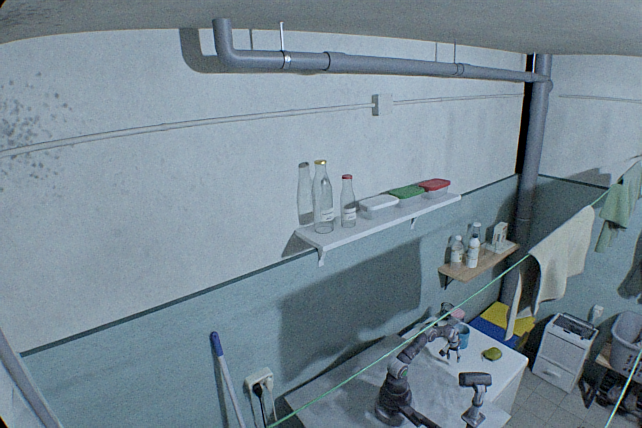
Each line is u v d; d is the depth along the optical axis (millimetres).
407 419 1273
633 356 1685
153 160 937
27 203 770
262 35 1025
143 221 964
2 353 668
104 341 975
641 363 1645
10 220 753
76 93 777
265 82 1075
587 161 2026
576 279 2254
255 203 1171
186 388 1197
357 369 1579
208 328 1190
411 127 1549
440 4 772
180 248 1053
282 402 1528
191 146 991
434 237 1913
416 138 1590
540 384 2312
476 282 2423
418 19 961
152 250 1002
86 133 816
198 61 936
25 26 569
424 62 1289
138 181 927
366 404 1389
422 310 2056
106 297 951
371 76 1328
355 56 1092
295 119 1176
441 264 2042
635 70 1648
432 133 1653
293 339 1459
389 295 1800
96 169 853
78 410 967
